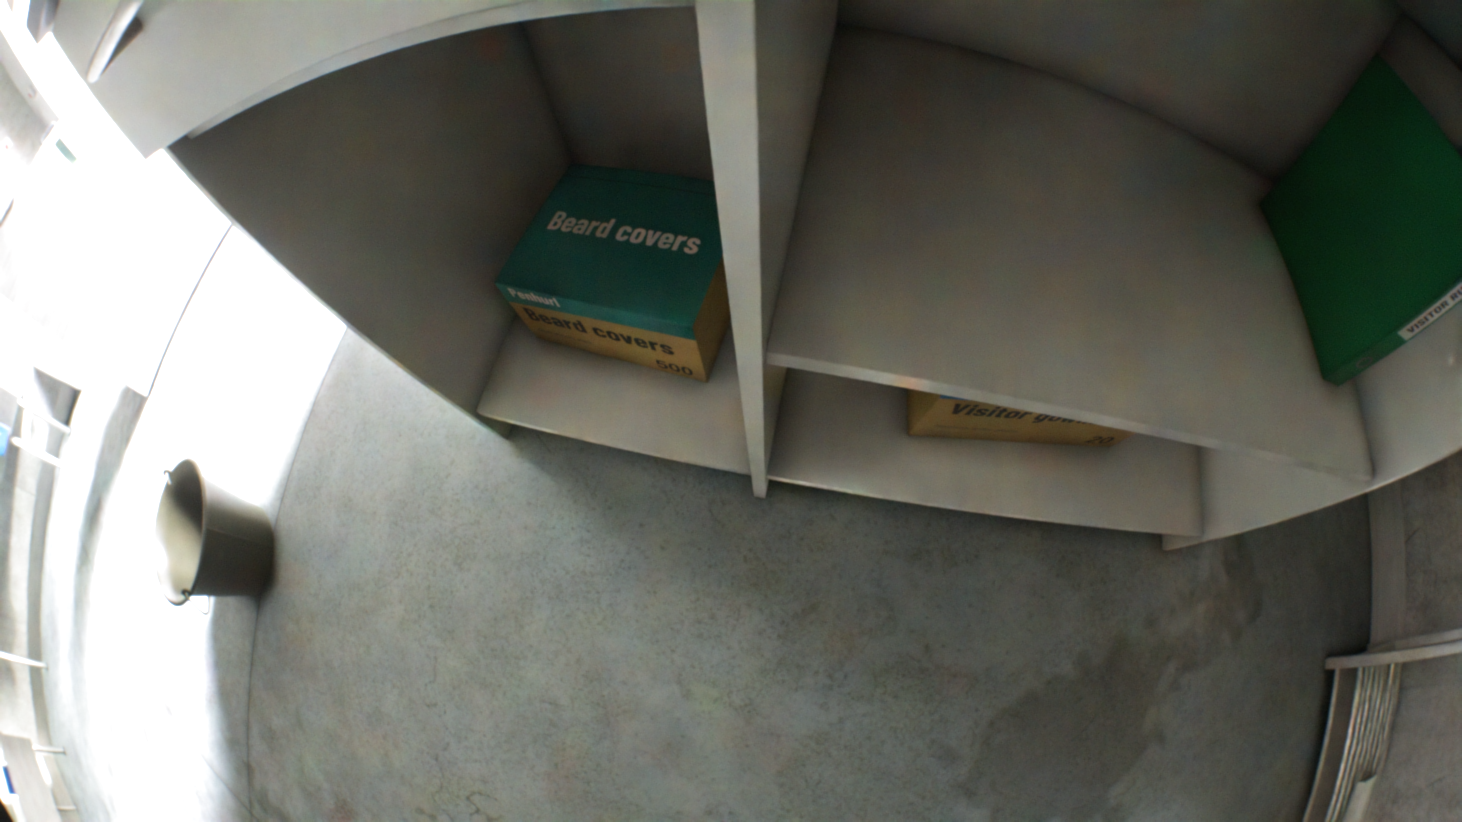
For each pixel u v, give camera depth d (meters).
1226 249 0.375
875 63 0.471
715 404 0.700
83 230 0.425
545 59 0.618
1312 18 0.200
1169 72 0.404
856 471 0.658
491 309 0.698
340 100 0.318
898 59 0.477
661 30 0.563
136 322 0.764
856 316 0.337
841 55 0.477
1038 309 0.339
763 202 0.197
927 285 0.347
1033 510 0.627
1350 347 0.264
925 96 0.445
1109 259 0.360
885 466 0.660
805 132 0.339
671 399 0.704
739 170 0.172
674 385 0.713
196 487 0.589
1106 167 0.412
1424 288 0.147
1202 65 0.367
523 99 0.628
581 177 0.675
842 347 0.327
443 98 0.466
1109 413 0.304
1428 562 0.349
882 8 0.480
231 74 0.098
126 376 0.739
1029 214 0.378
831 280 0.349
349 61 0.142
